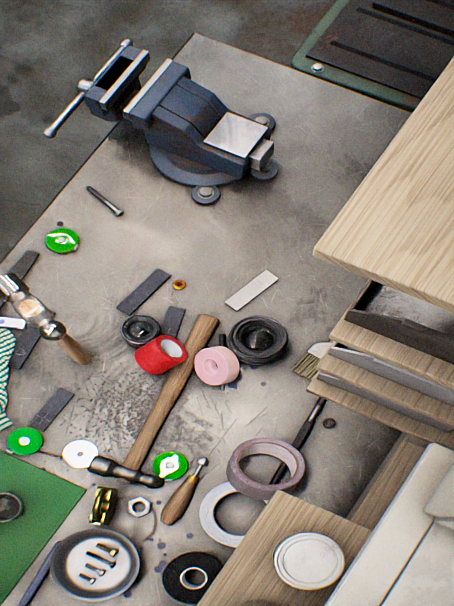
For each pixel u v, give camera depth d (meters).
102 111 1.480
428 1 1.636
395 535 0.970
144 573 1.385
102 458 1.415
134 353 1.493
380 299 0.810
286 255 1.544
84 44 2.708
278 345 1.418
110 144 1.613
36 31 2.723
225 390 1.473
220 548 1.396
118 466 1.415
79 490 1.422
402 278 0.590
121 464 1.437
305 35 2.710
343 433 1.449
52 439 1.450
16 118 2.632
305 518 1.149
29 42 2.712
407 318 0.804
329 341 1.496
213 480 1.428
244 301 1.513
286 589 1.123
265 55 2.690
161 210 1.572
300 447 1.443
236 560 1.134
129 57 1.468
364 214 0.605
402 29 1.954
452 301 0.585
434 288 0.588
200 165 1.566
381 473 1.343
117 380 1.479
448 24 1.621
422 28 1.955
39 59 2.693
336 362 0.989
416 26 1.956
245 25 2.723
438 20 1.623
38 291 1.528
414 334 0.764
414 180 0.612
